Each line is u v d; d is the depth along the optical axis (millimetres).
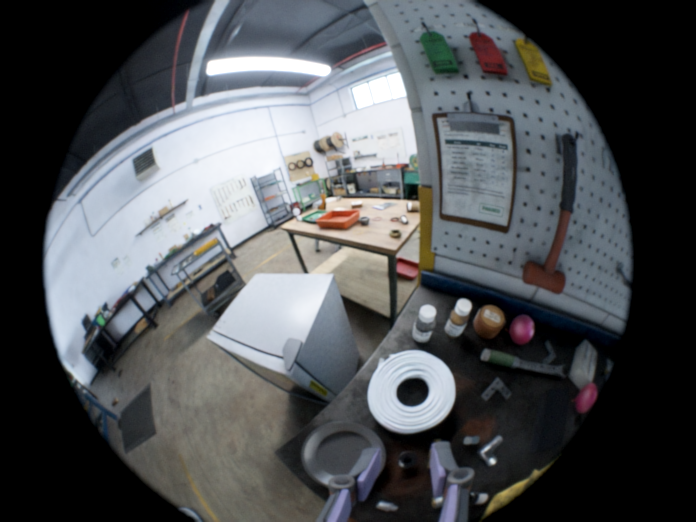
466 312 275
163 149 1851
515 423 89
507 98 92
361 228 1053
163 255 2613
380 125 3468
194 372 1180
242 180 3684
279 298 680
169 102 1190
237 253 3727
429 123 249
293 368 411
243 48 965
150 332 1813
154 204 2159
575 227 95
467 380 232
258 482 345
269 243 3655
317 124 4603
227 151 3126
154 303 2503
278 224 4775
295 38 1155
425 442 161
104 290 1207
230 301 2166
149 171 1588
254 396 1000
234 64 945
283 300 664
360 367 1118
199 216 3148
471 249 346
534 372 146
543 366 129
